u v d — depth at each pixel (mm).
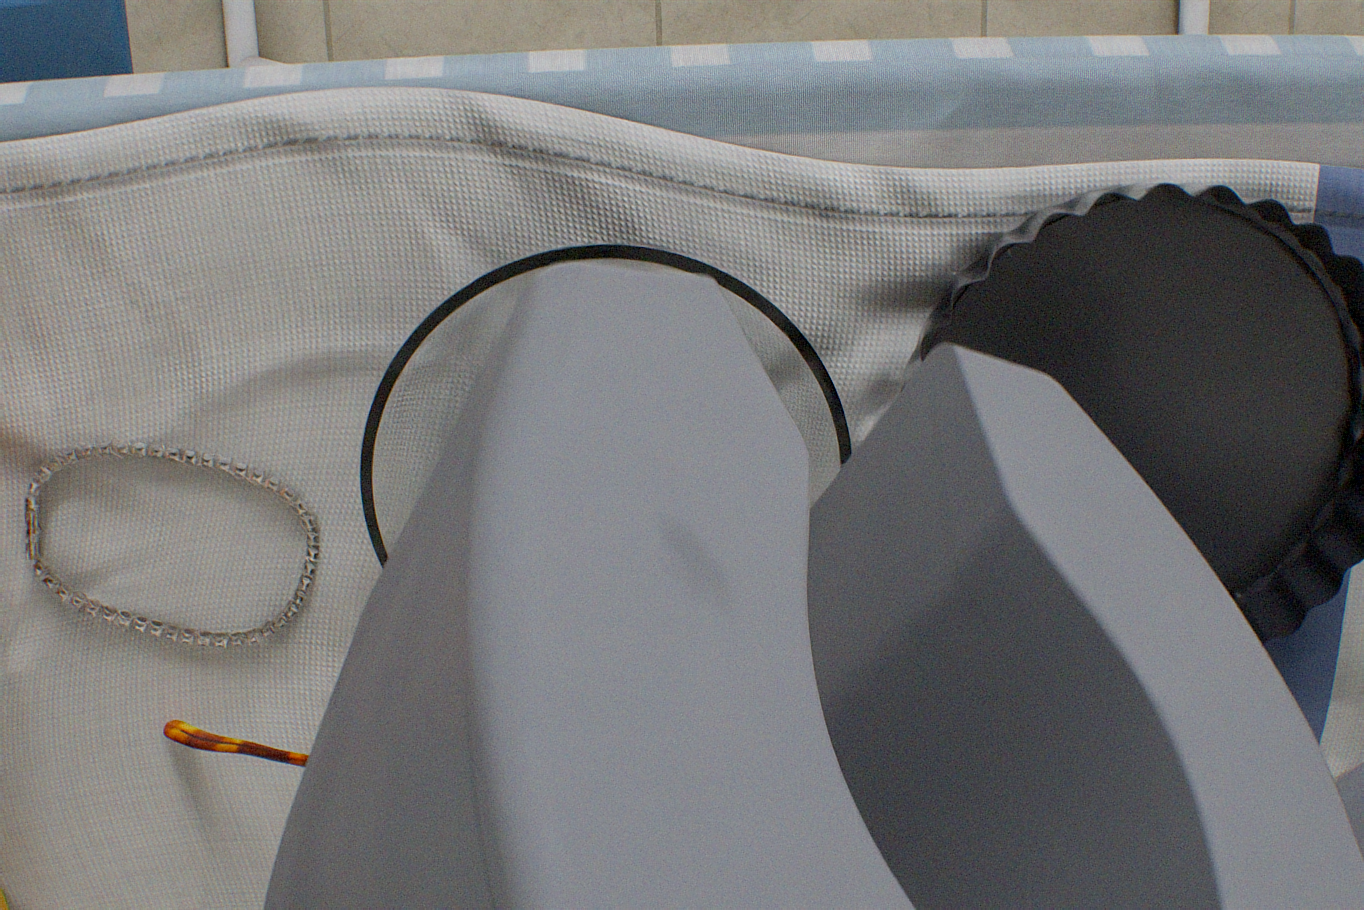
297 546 406
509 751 112
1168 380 398
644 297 155
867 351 394
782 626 128
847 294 388
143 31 1211
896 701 167
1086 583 147
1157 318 392
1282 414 403
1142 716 140
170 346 385
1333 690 436
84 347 384
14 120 365
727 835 114
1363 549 400
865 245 384
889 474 177
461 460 147
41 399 388
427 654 131
